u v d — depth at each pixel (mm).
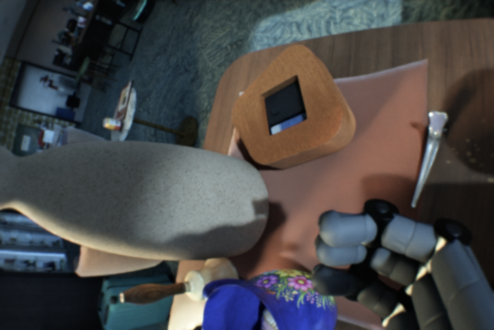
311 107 243
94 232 181
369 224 65
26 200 155
